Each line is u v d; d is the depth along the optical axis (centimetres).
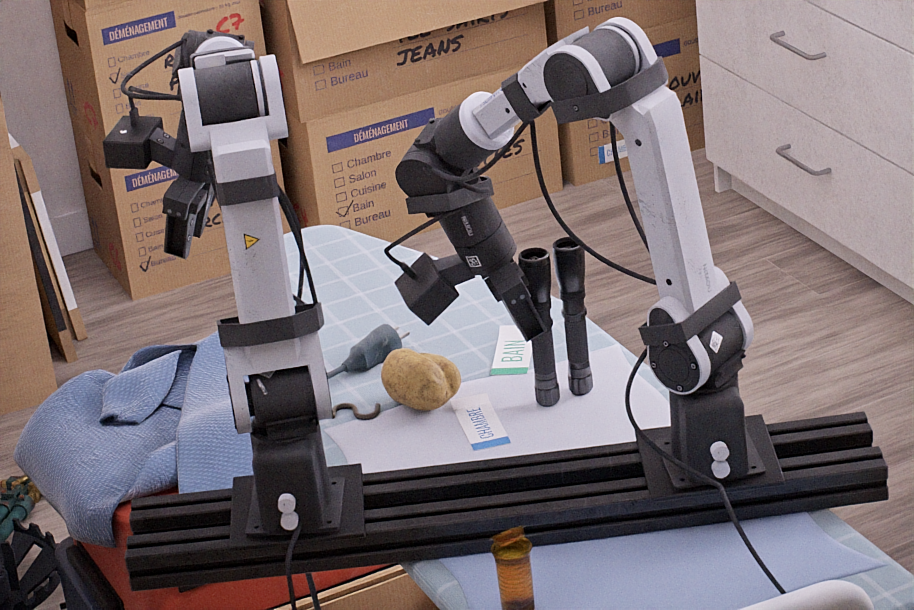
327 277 280.0
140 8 448.3
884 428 398.4
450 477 228.4
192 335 450.9
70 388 332.5
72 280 477.1
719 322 221.4
